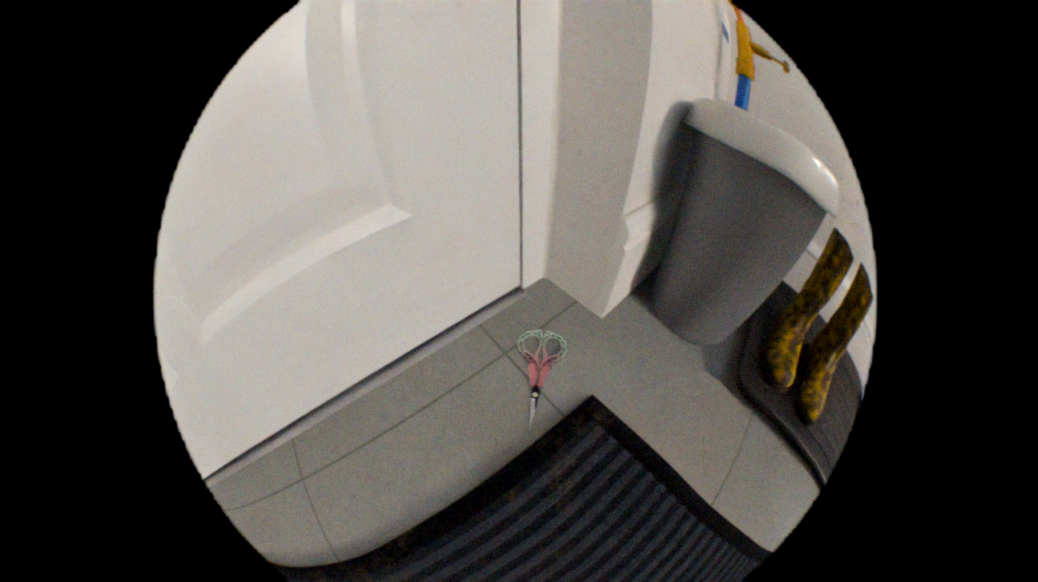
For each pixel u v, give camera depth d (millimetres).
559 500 168
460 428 226
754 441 174
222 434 112
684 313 269
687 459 184
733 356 263
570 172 244
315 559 90
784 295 333
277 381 165
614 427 212
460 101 153
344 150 126
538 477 184
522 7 115
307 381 193
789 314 239
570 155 231
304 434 199
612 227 237
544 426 227
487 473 195
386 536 140
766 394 209
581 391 252
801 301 212
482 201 229
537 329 314
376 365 253
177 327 56
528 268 343
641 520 144
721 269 200
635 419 225
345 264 170
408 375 267
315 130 102
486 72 148
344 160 130
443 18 97
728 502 135
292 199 116
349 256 170
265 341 142
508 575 119
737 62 147
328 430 209
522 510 163
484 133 185
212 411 100
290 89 71
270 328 142
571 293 350
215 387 104
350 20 64
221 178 65
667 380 252
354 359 226
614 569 115
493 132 189
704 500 141
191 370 74
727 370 250
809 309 190
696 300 245
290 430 196
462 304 297
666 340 292
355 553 117
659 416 223
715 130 137
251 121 63
